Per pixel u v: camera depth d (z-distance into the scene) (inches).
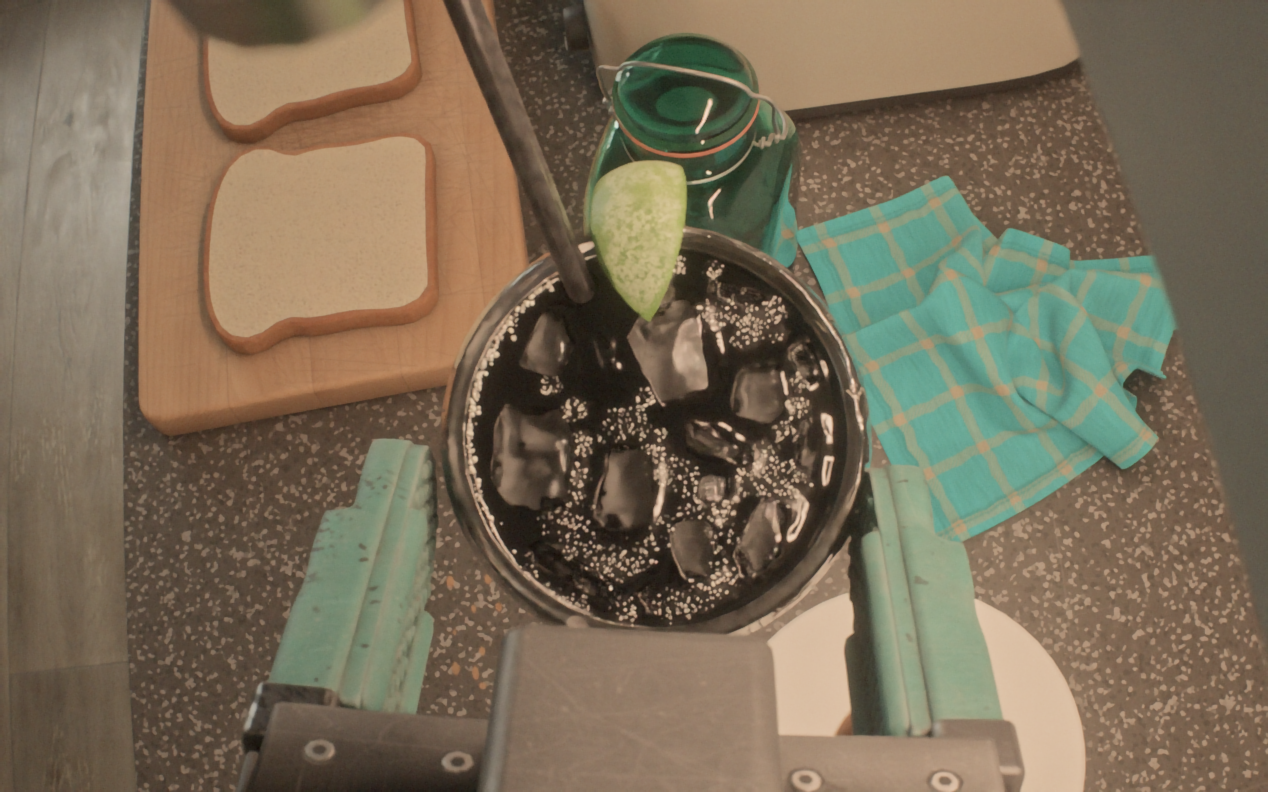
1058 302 25.20
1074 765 14.49
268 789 6.64
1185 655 23.66
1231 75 2.30
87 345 68.39
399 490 9.52
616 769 5.80
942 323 24.68
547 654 6.39
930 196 27.41
